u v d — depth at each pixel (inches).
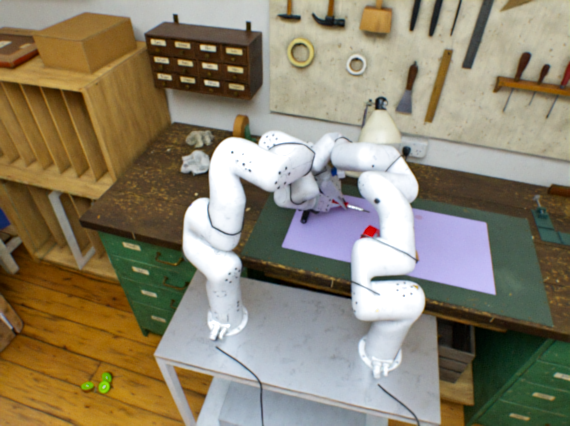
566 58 52.42
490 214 60.35
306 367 43.66
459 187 65.41
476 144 64.44
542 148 61.64
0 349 77.59
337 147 46.21
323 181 51.69
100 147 73.64
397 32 56.55
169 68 65.03
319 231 56.86
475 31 53.33
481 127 62.29
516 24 51.55
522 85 54.60
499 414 64.12
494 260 53.41
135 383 75.45
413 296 36.24
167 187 63.93
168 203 61.04
